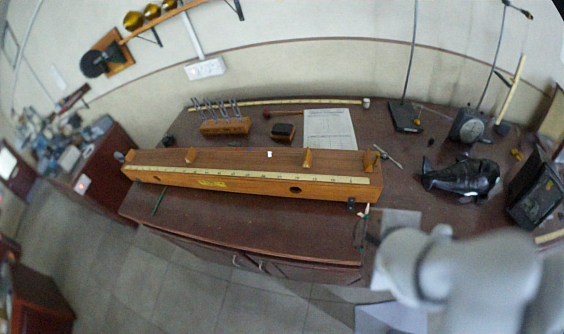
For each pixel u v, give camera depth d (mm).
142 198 802
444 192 498
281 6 622
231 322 1149
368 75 780
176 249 1585
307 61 815
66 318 1098
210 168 654
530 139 415
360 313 993
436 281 112
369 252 274
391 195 554
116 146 1546
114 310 1293
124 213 776
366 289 1085
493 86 483
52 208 2655
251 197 675
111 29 748
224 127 878
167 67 977
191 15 701
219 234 619
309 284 1209
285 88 971
